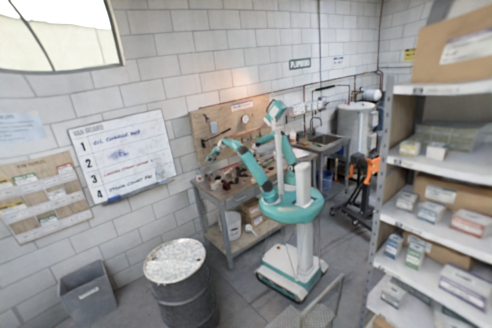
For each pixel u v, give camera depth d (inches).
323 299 88.70
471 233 44.52
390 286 64.00
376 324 66.21
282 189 85.44
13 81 69.74
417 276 52.90
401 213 52.57
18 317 85.48
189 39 96.04
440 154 43.84
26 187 74.86
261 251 115.43
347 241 115.11
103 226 93.15
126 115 88.45
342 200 147.21
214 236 117.57
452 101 51.04
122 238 98.83
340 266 101.98
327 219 132.12
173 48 93.23
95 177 86.99
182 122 102.63
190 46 96.98
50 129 75.95
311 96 147.28
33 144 74.41
